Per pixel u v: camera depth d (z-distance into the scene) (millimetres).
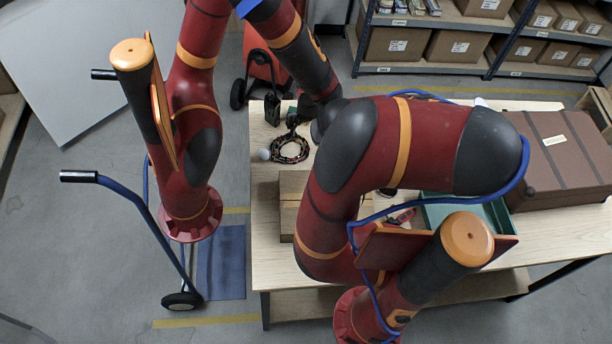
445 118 383
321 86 845
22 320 1664
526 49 2787
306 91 863
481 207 1244
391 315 740
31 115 2309
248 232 2039
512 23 2491
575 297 2013
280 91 2618
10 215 1936
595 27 2517
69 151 2194
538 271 2081
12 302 1700
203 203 1026
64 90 1979
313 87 837
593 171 1192
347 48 2934
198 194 932
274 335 1775
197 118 842
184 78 884
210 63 879
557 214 1264
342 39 2988
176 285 1851
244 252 1971
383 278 725
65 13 1789
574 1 2595
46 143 2207
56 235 1912
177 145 822
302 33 710
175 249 1948
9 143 2011
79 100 2074
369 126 372
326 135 431
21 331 1637
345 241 603
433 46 2641
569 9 2509
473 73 2830
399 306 694
